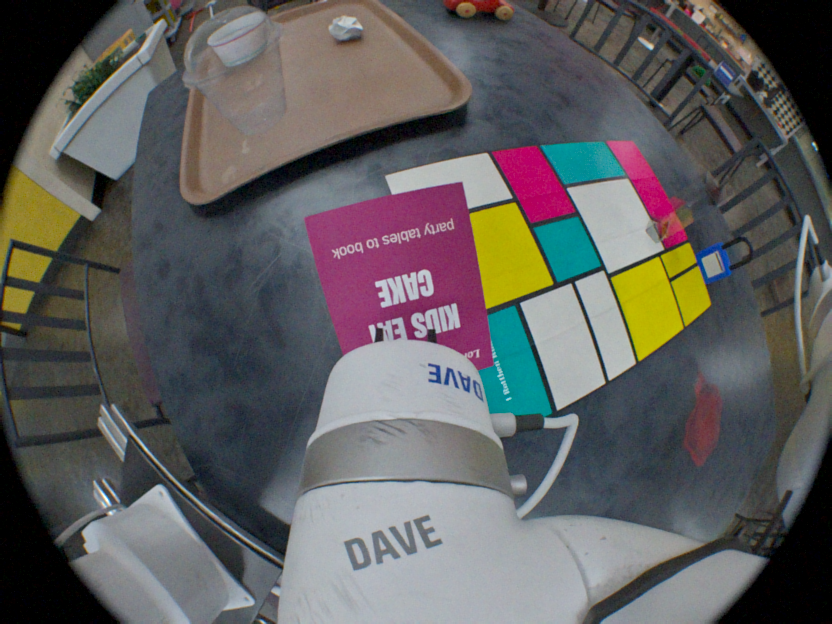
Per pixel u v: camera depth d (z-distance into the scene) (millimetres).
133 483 148
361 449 78
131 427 184
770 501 761
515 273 236
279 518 190
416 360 125
